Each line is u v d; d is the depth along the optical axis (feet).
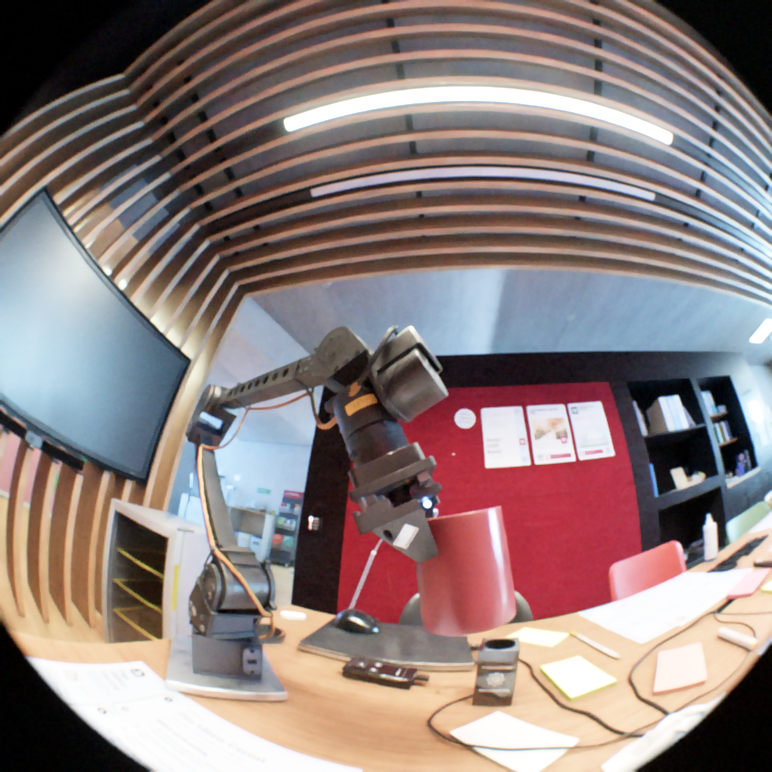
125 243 4.344
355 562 4.617
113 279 3.057
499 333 9.216
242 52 1.780
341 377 0.952
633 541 3.603
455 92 2.779
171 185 4.471
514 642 0.763
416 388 0.758
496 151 3.942
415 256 6.435
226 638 0.645
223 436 1.722
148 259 4.544
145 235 4.390
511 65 2.438
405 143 4.265
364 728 0.428
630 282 6.289
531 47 1.952
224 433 1.721
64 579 1.160
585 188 3.821
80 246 2.064
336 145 3.887
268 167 4.052
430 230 5.226
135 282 3.872
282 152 4.347
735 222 2.361
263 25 1.433
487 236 5.667
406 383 0.762
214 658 0.553
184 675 0.405
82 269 2.227
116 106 1.532
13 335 1.084
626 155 2.789
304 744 0.281
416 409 0.794
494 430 5.625
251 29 1.417
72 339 2.229
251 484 16.908
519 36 1.577
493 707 0.520
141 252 3.467
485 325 8.933
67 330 2.117
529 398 5.862
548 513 4.469
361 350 0.903
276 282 6.958
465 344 9.915
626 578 1.717
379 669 0.871
